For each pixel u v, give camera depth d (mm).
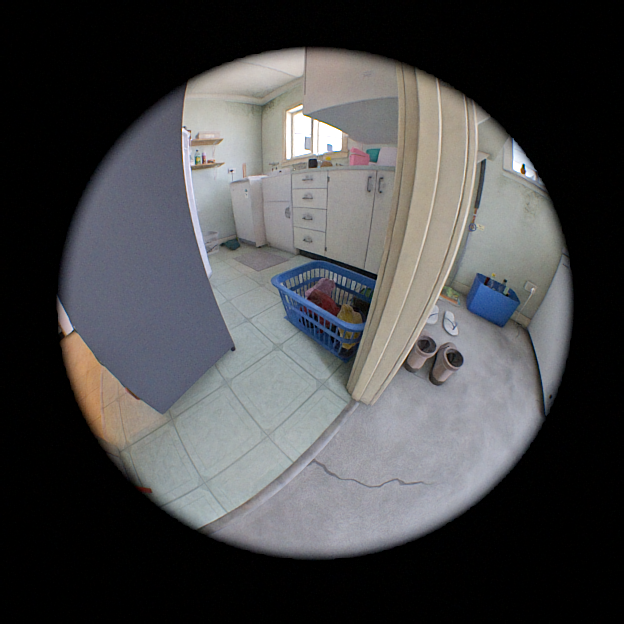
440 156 159
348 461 420
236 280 1402
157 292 396
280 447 458
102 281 230
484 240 975
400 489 315
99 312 232
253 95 1299
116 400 429
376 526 216
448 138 133
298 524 240
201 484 298
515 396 459
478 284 965
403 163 203
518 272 828
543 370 435
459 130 113
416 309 307
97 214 165
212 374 673
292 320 937
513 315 954
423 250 252
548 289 584
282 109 1454
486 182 741
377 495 312
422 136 151
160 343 433
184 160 755
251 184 1640
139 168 215
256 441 467
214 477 333
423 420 509
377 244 1166
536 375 492
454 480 280
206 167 1641
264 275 1476
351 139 1227
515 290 894
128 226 260
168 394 473
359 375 534
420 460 385
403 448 435
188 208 405
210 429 475
